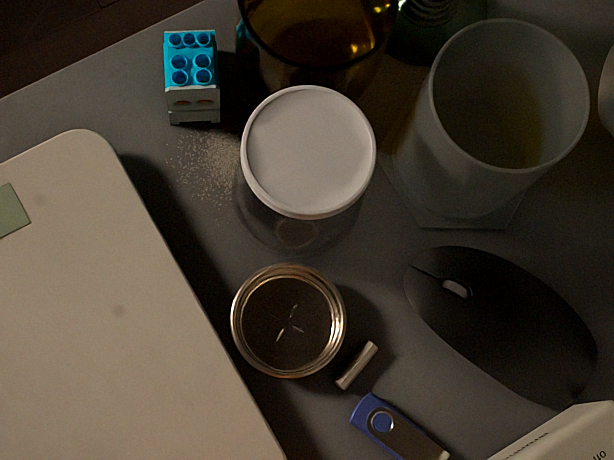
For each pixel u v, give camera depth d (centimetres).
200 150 50.6
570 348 48.3
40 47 141.7
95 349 46.0
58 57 141.6
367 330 49.2
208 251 49.4
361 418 47.2
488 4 54.2
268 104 42.5
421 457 47.0
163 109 51.0
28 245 46.8
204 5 52.6
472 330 47.6
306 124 42.5
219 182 50.3
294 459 47.4
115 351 46.0
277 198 41.6
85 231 47.3
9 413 44.9
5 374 45.3
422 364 49.1
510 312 47.9
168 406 45.7
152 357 46.1
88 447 44.9
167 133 50.7
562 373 48.1
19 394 45.2
